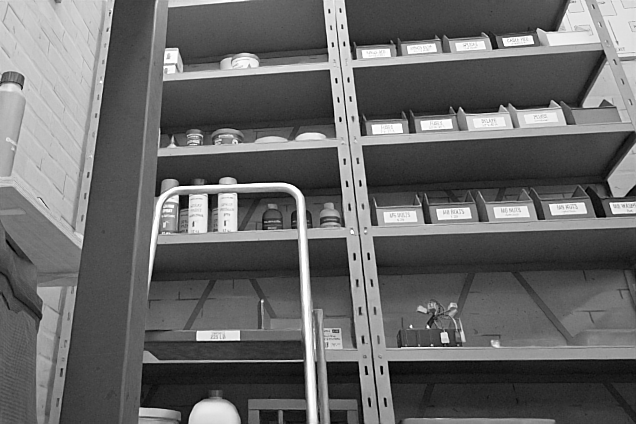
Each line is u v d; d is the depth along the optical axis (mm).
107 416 509
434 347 1928
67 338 2045
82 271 577
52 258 1594
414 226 2071
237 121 2848
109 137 648
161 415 1979
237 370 2219
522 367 2074
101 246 587
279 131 2832
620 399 2100
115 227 595
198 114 2803
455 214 2082
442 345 1933
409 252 2284
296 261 2392
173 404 2304
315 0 2723
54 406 1942
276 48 3016
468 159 2391
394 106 2717
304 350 1544
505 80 2536
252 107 2745
